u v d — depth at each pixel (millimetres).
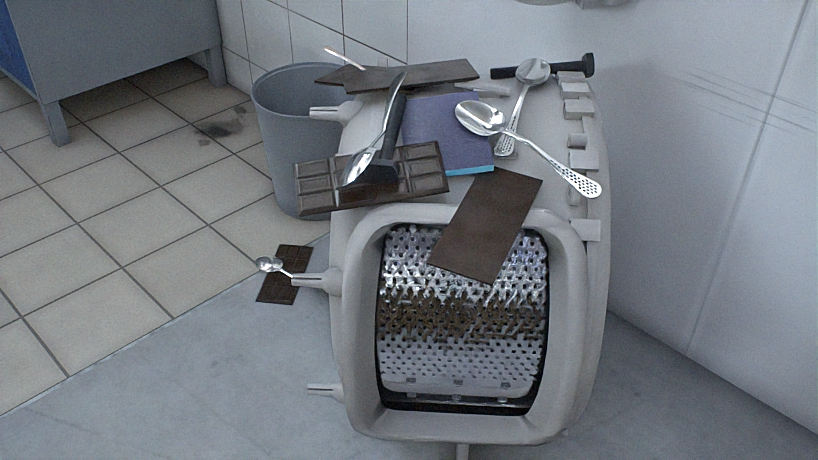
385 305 891
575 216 848
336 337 925
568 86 934
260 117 1474
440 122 891
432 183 833
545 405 930
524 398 982
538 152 836
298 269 1463
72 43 1727
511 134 851
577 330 843
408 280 883
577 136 863
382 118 919
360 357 889
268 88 1565
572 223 834
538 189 838
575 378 874
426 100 913
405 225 881
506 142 871
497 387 959
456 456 1112
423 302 887
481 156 856
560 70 981
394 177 823
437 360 925
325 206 821
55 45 1701
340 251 884
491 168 854
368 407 954
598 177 861
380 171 819
